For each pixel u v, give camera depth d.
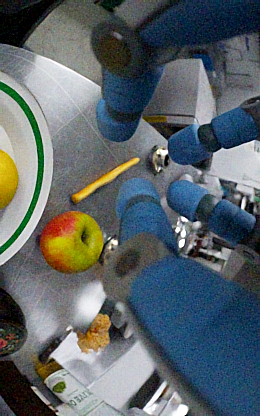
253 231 0.063
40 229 0.166
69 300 0.240
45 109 0.121
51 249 0.132
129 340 0.413
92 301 0.299
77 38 0.577
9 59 0.057
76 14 0.381
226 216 0.073
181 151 0.089
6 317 0.095
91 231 0.166
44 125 0.115
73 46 0.609
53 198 0.170
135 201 0.069
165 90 0.611
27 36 0.190
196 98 0.536
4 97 0.072
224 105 2.066
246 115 0.052
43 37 0.400
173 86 0.583
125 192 0.077
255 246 0.059
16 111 0.089
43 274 0.183
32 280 0.169
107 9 0.469
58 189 0.172
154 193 0.078
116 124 0.066
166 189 0.443
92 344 0.241
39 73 0.093
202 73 0.525
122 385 0.249
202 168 2.320
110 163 0.231
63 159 0.164
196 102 0.541
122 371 0.301
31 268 0.165
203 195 0.087
